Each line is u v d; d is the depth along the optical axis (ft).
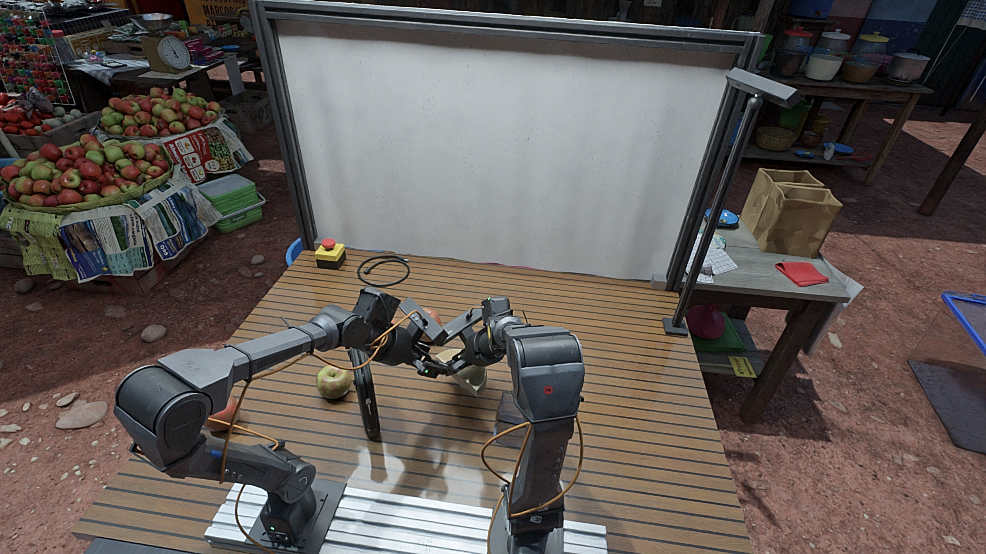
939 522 5.636
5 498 5.374
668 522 2.960
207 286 8.511
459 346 4.102
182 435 1.739
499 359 3.199
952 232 11.440
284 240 9.827
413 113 4.280
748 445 6.381
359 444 3.298
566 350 1.920
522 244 4.949
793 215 5.539
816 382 7.339
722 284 5.254
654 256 4.837
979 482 6.080
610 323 4.431
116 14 16.240
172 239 7.913
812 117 14.980
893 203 12.580
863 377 7.468
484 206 4.732
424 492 3.043
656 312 4.589
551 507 2.300
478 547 2.664
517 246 4.962
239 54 12.895
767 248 5.802
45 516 5.229
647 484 3.157
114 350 7.208
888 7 18.350
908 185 13.541
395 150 4.508
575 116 4.119
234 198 9.691
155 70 11.092
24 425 6.124
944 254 10.589
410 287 4.726
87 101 11.965
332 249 4.879
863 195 12.883
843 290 5.268
